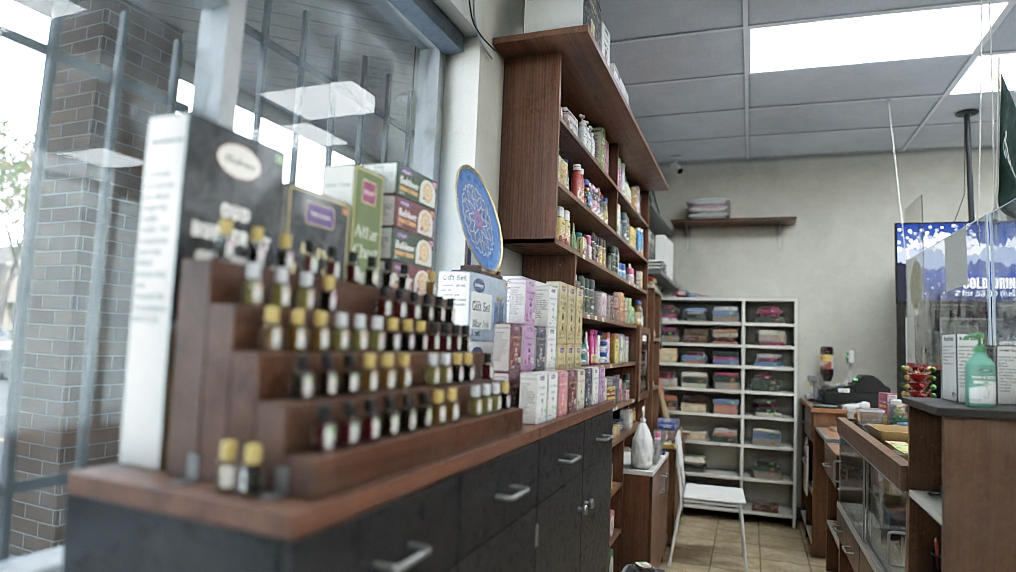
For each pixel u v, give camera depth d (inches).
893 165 201.74
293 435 31.45
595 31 92.46
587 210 104.88
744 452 209.35
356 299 46.32
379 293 47.78
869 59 139.05
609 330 153.26
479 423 48.52
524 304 67.51
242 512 28.52
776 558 162.73
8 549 37.97
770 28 128.13
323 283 41.33
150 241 36.09
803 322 207.07
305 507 28.69
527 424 61.63
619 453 136.38
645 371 163.36
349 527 31.34
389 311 47.80
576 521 72.99
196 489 30.83
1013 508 56.30
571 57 91.73
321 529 29.72
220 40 50.18
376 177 54.74
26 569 36.18
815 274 207.16
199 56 50.86
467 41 85.53
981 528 57.06
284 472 30.59
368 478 34.35
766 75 151.44
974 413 57.91
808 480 183.55
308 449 32.53
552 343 76.51
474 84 84.48
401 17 77.25
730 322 203.55
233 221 39.43
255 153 41.24
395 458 36.99
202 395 33.10
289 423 31.17
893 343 196.93
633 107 176.11
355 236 51.92
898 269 167.14
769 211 214.25
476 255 72.01
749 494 207.47
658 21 128.52
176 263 35.38
